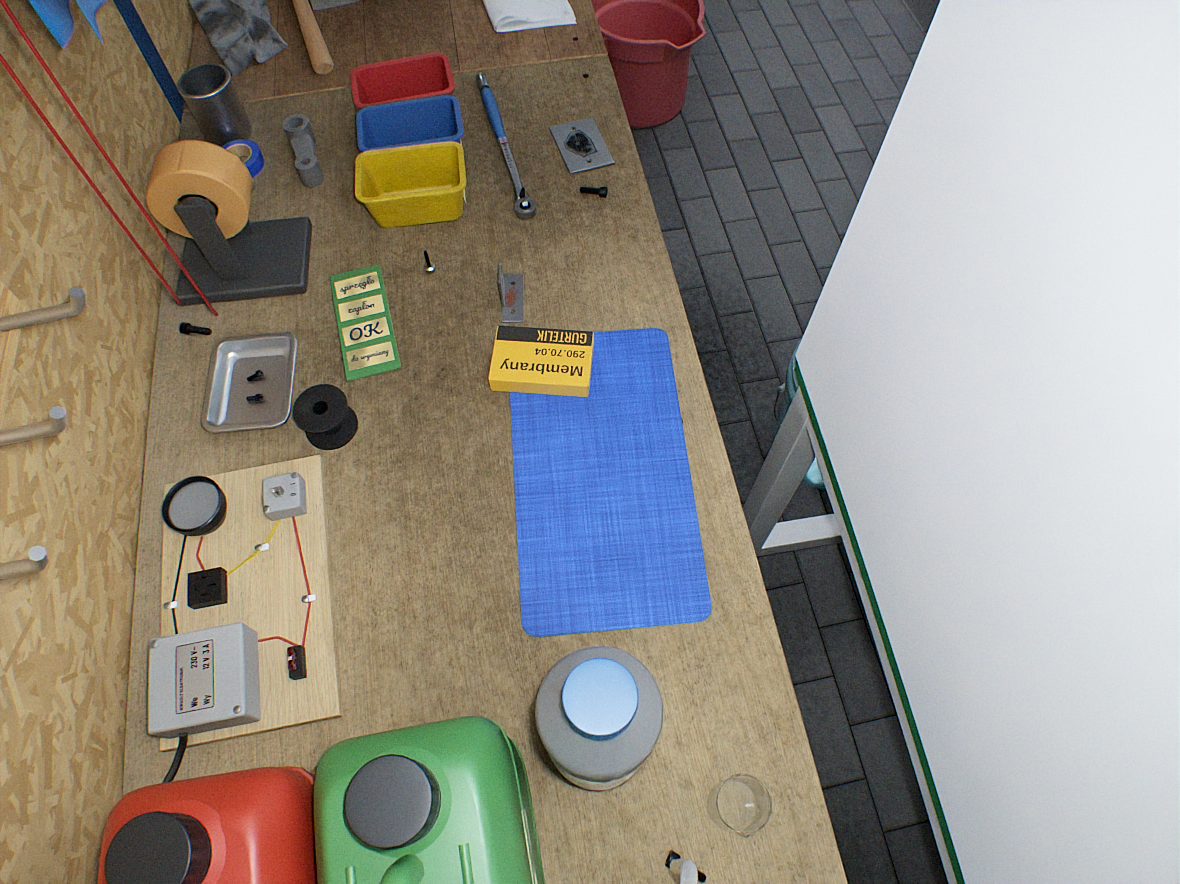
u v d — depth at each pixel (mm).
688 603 716
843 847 1384
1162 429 384
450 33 1094
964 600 609
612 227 925
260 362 833
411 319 863
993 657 576
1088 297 424
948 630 641
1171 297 366
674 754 658
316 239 916
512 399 815
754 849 624
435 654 696
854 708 1497
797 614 1582
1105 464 430
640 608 714
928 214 578
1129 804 442
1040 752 529
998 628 565
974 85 495
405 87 1001
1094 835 478
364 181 890
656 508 759
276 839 456
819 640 1558
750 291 1957
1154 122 358
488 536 747
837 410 814
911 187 596
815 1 2516
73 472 659
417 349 845
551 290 882
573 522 752
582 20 1108
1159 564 398
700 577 728
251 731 652
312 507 747
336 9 1122
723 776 650
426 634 704
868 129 2233
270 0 1135
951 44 511
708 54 2389
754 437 1768
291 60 1069
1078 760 487
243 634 655
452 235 919
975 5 478
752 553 740
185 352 843
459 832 446
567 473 776
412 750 467
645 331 854
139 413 796
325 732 664
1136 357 395
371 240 915
